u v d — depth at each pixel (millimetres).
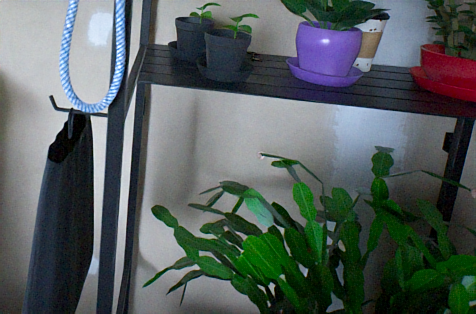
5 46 987
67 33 408
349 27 621
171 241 997
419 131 842
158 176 972
